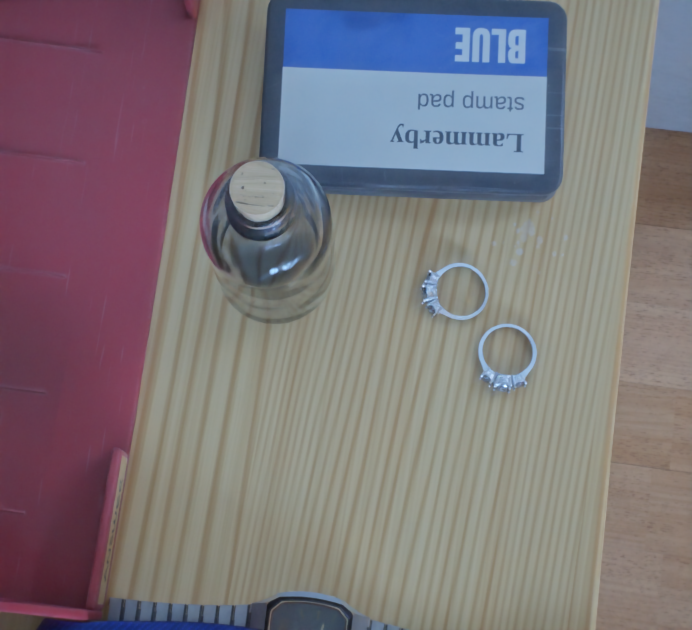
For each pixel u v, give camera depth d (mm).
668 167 1277
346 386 517
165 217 525
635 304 1255
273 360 519
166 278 525
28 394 514
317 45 523
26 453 510
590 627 503
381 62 522
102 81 534
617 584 1214
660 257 1263
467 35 523
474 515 509
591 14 541
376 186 515
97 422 512
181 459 513
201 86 538
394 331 521
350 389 517
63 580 502
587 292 523
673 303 1255
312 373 518
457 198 525
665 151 1279
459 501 510
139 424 516
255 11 542
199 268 525
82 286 520
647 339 1250
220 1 543
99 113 532
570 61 538
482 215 528
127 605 502
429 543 508
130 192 526
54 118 532
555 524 508
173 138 530
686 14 1047
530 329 521
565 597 504
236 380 518
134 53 536
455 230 527
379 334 521
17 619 504
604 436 514
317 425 515
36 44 537
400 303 523
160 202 526
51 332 518
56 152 529
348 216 528
